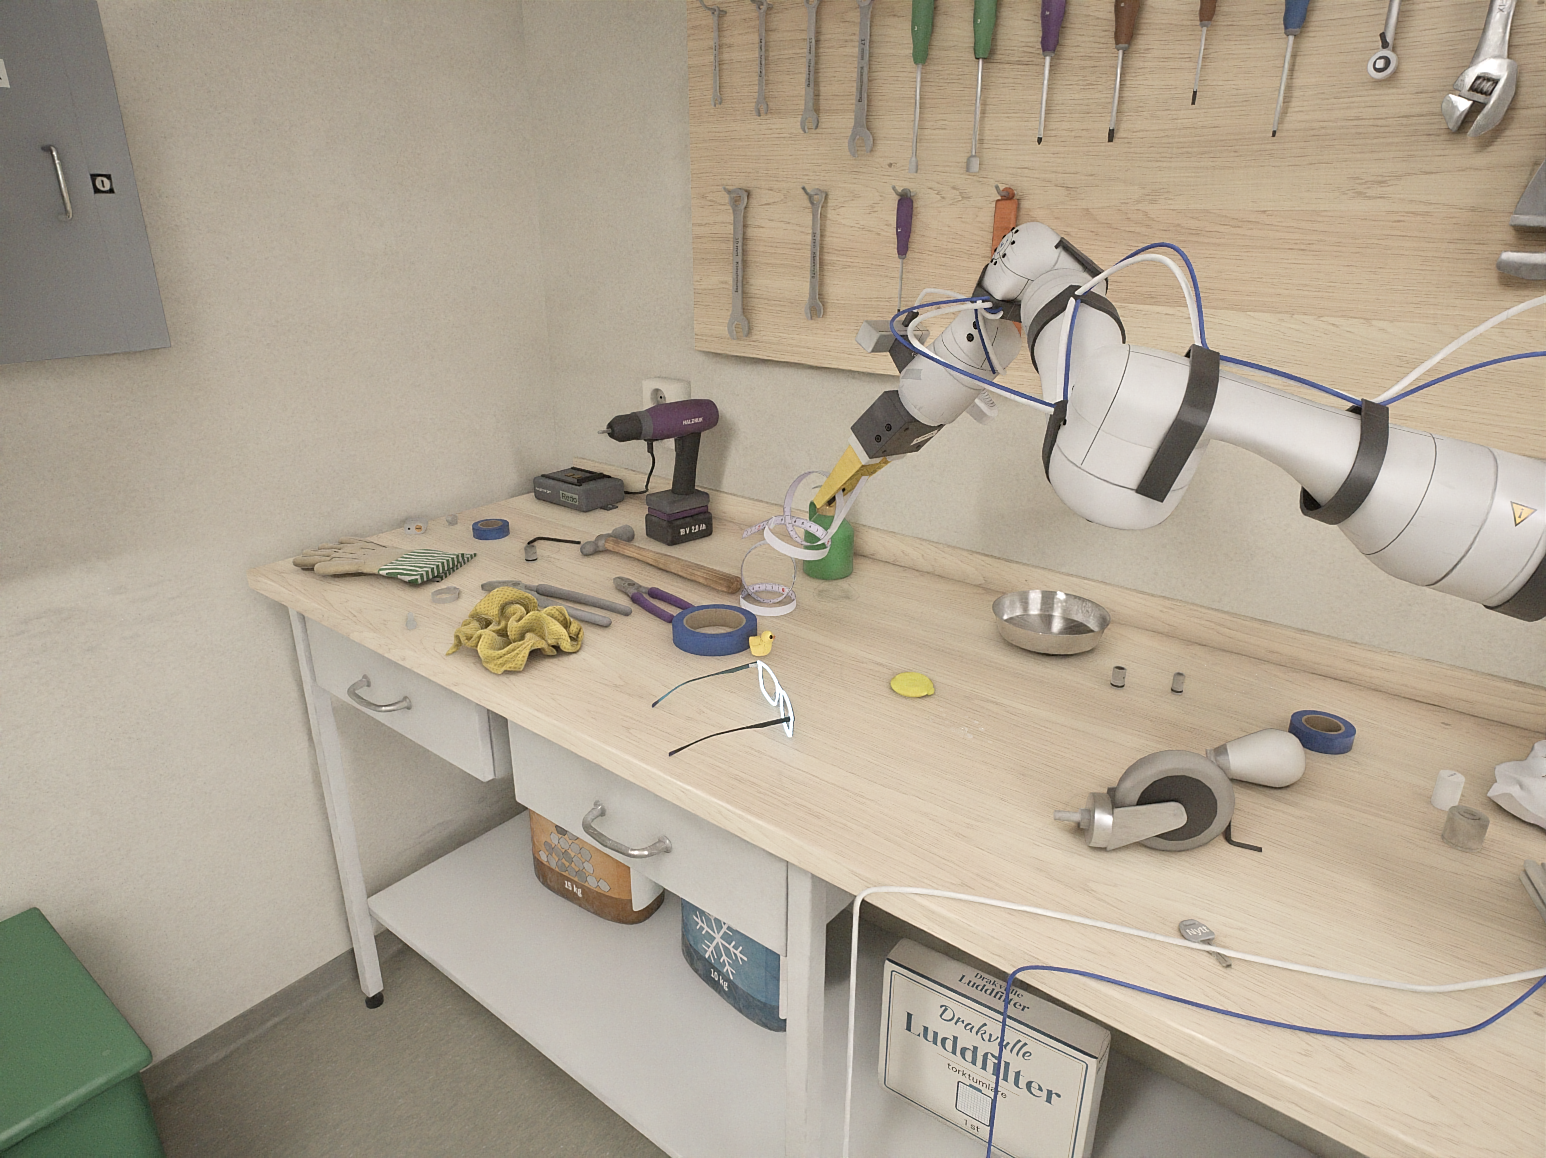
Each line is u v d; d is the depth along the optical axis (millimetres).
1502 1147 604
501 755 1353
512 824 2048
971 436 1423
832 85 1372
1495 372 993
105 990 1580
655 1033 1538
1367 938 774
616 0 1609
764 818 922
